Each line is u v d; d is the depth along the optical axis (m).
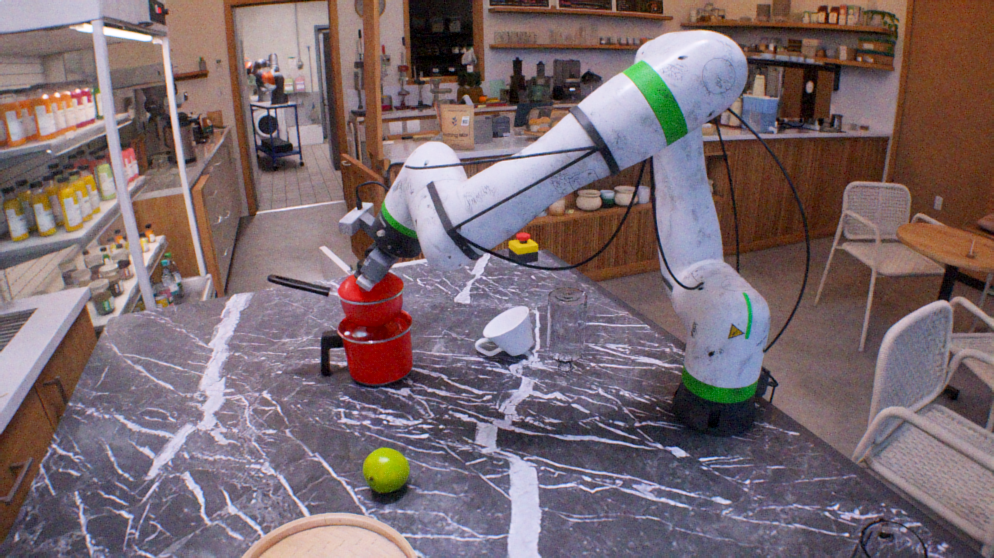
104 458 0.814
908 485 1.186
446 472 0.835
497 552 0.689
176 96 3.294
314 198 5.733
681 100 0.689
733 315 0.821
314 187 6.213
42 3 1.050
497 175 0.753
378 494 0.788
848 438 2.024
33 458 0.867
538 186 0.746
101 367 1.089
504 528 0.728
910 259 2.712
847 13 4.208
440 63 7.651
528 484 0.809
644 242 3.613
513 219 0.761
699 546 0.681
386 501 0.775
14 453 0.804
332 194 5.869
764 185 3.878
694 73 0.678
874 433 1.233
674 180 0.940
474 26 5.483
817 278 3.569
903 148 4.218
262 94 7.748
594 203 3.391
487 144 3.112
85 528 0.665
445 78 5.459
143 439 0.873
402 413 0.977
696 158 0.923
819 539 0.665
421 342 1.217
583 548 0.691
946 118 3.757
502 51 5.586
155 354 1.153
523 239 1.634
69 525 0.665
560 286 1.490
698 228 0.958
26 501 0.696
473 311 1.357
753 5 5.492
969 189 3.684
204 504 0.744
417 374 1.097
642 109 0.694
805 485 0.767
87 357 1.251
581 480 0.814
